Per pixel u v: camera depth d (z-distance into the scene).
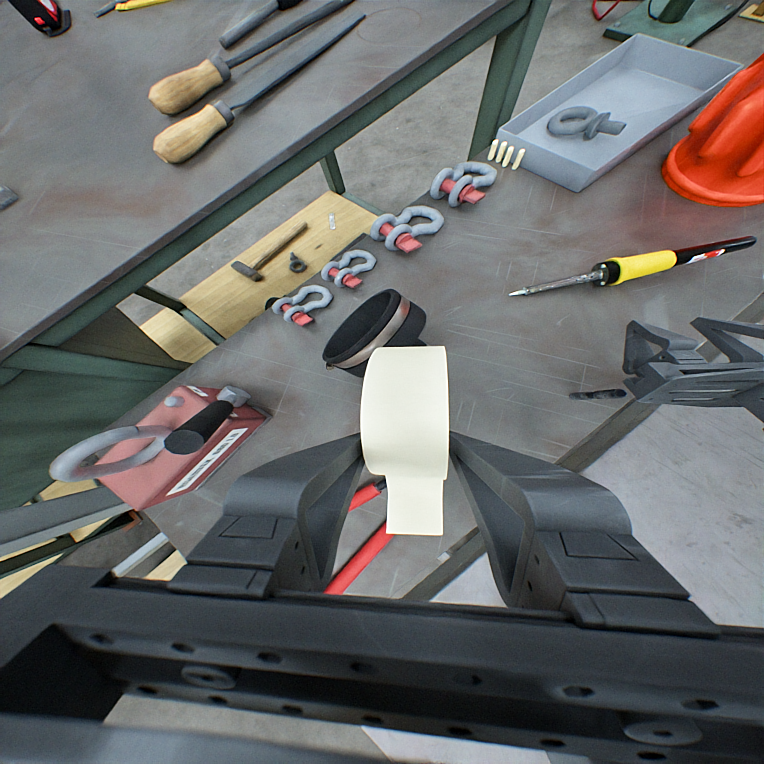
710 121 0.329
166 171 0.321
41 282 0.304
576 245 0.384
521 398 0.345
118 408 0.562
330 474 0.084
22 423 0.444
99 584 0.052
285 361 0.397
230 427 0.301
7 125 0.381
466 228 0.412
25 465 0.526
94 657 0.056
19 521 0.316
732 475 0.327
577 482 0.065
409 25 0.329
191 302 1.097
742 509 0.318
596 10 1.453
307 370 0.389
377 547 0.310
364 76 0.318
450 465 0.337
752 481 0.323
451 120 1.421
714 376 0.179
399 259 0.413
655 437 0.346
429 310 0.388
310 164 0.359
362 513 0.337
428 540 0.321
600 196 0.397
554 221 0.397
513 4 0.357
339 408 0.371
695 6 1.358
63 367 0.367
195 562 0.054
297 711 0.051
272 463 0.082
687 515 0.323
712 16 1.331
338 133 0.349
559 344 0.355
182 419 0.298
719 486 0.326
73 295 0.294
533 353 0.357
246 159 0.310
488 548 0.086
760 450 0.329
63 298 0.295
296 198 1.424
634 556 0.051
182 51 0.372
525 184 0.417
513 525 0.086
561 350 0.353
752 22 1.336
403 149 1.414
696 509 0.323
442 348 0.127
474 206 0.419
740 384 0.187
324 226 1.105
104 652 0.056
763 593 0.299
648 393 0.202
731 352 0.239
